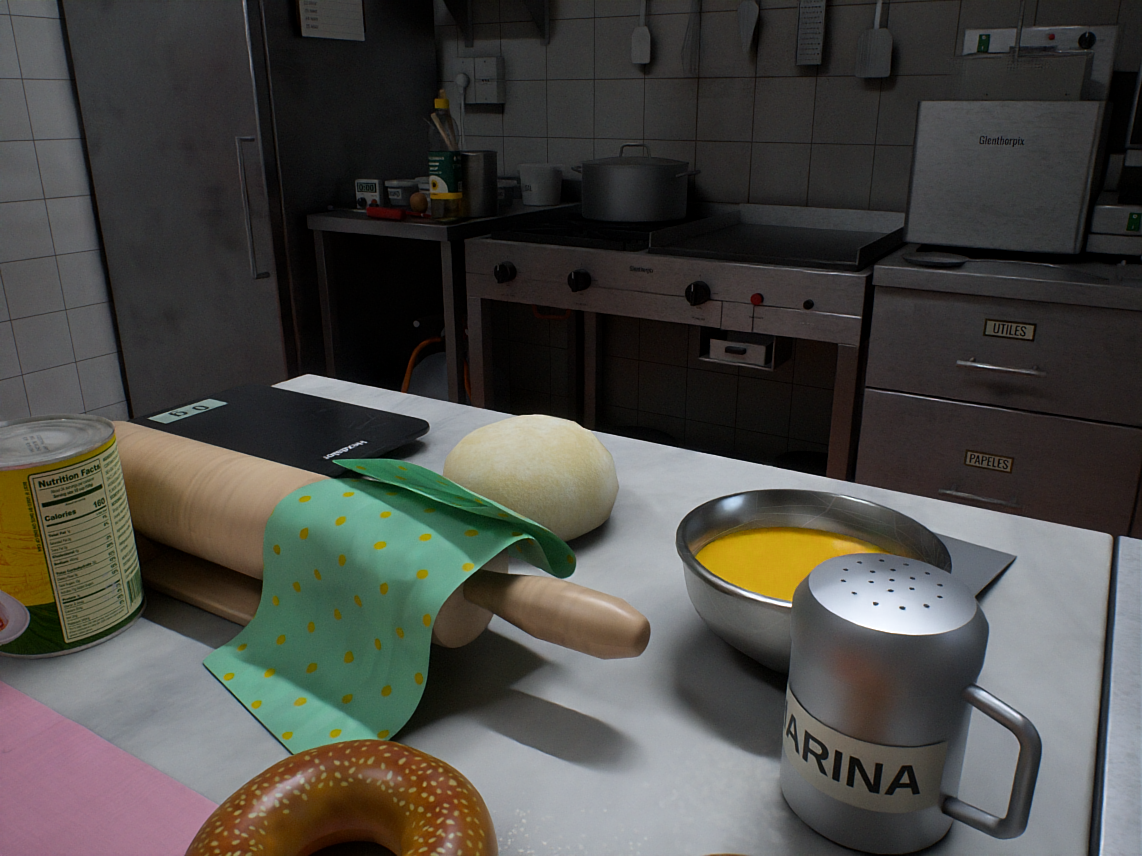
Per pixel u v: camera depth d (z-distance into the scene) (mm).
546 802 354
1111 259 1566
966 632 305
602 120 2419
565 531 545
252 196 2177
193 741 387
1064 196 1492
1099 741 398
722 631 414
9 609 435
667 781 365
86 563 443
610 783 364
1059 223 1506
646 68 2315
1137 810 349
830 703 317
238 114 2122
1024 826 304
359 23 2290
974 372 1526
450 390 2172
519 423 583
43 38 2331
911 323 1556
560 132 2493
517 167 2412
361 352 2521
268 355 2313
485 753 380
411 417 733
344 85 2304
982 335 1503
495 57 2481
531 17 2438
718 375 2460
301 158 2225
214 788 360
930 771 315
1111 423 1450
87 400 2600
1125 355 1405
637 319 2538
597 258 1879
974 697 306
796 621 327
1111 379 1424
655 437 2534
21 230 2365
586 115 2438
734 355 1796
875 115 2070
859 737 313
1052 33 1702
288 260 2250
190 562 522
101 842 333
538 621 392
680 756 379
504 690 421
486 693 419
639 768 372
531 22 2442
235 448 667
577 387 2660
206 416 735
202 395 2502
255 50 2059
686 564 420
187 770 370
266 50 2090
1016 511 1556
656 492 636
